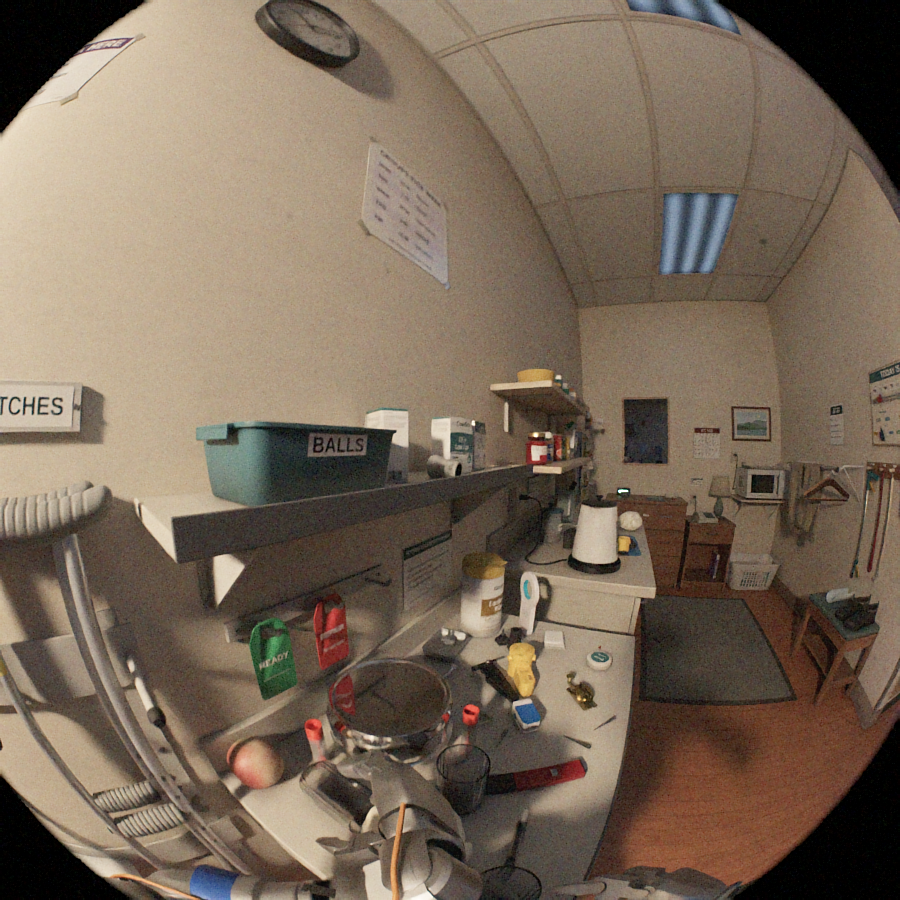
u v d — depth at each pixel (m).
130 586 0.253
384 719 0.368
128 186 0.195
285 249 0.410
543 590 0.957
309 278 0.454
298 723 0.410
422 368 0.725
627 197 1.430
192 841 0.172
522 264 1.425
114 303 0.228
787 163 0.525
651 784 0.674
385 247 0.598
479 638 0.736
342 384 0.528
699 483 2.626
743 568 2.050
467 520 0.936
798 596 1.438
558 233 1.961
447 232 0.810
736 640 1.416
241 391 0.379
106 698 0.172
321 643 0.443
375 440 0.369
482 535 1.032
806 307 1.329
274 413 0.423
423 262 0.713
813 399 1.464
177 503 0.258
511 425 1.243
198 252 0.301
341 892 0.070
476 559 0.768
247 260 0.362
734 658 1.254
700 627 1.707
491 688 0.546
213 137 0.262
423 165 0.697
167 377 0.295
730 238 1.441
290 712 0.401
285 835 0.199
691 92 0.505
